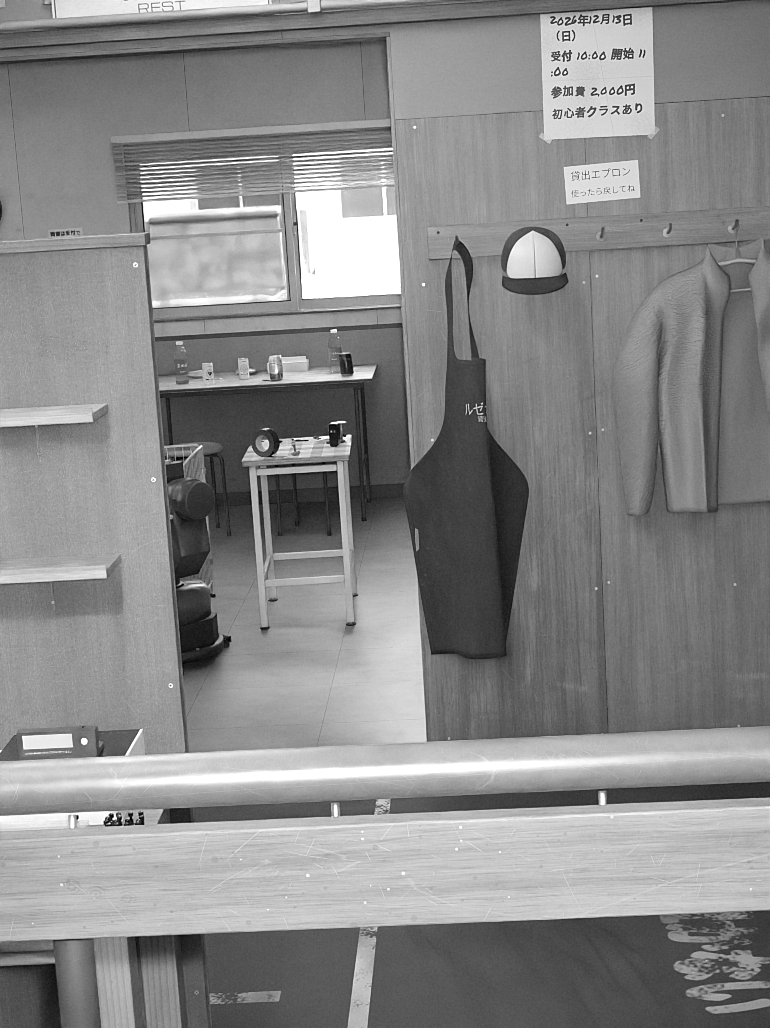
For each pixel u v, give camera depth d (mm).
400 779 1104
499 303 4977
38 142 9389
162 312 9572
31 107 9358
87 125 9364
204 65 9286
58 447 2969
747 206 4904
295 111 9311
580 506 5071
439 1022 3624
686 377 4884
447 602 5116
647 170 4896
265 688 6122
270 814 4887
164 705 3043
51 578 2876
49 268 2916
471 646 5005
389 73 4874
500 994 3731
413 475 5069
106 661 3033
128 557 2999
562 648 5147
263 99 9306
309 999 3762
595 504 5068
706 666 5141
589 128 4878
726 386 4964
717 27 4822
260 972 3906
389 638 6689
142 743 2971
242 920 1160
